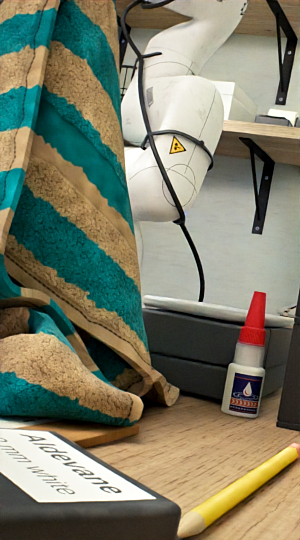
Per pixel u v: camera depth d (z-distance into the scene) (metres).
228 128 1.405
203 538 0.207
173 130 0.887
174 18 1.658
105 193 0.374
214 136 0.944
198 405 0.469
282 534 0.224
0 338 0.321
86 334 0.380
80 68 0.377
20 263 0.342
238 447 0.355
